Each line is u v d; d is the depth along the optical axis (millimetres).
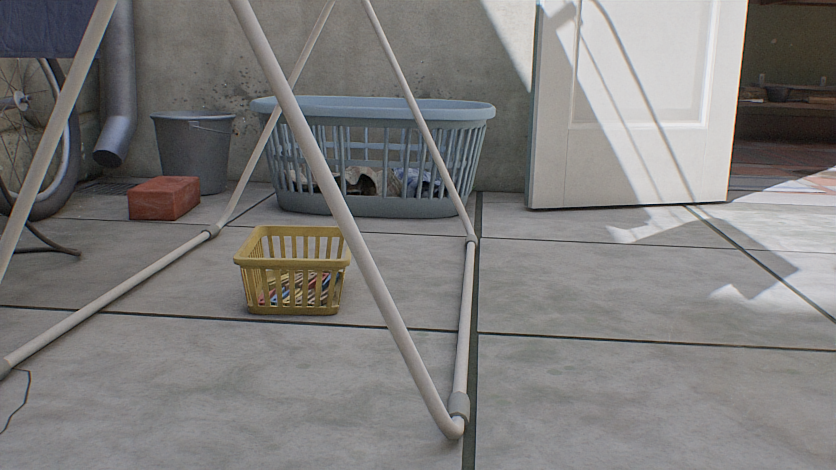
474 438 783
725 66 2010
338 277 1284
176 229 1631
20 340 995
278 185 1831
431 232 1670
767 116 4014
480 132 1794
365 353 989
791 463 742
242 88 2194
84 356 951
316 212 1810
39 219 1660
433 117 1699
